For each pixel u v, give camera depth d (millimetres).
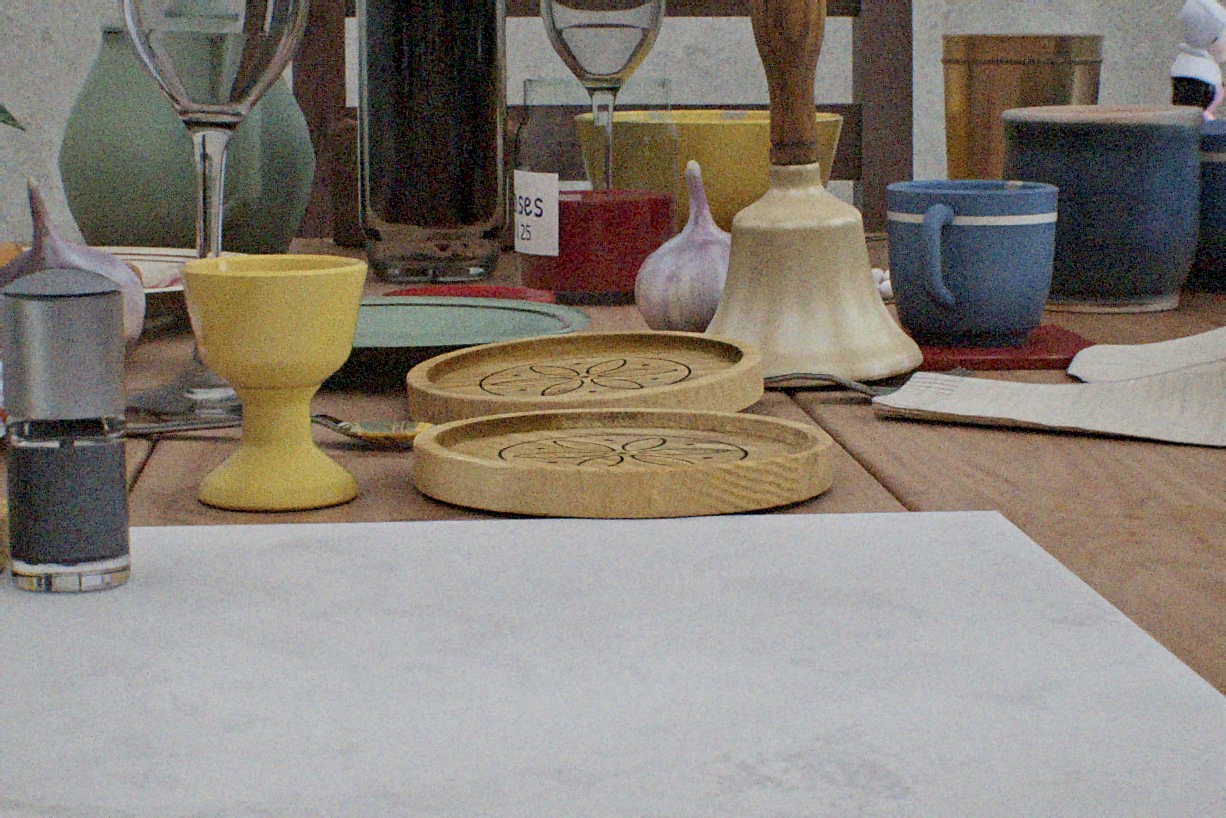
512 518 628
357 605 529
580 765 416
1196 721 442
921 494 659
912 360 857
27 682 469
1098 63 1194
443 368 808
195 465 703
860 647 494
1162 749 425
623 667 479
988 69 1181
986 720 442
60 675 474
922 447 730
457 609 526
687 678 471
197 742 430
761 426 702
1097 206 1041
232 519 628
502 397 743
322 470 645
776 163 860
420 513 635
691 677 471
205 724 441
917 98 2117
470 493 633
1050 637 501
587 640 499
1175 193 1048
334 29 1635
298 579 554
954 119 1202
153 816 390
